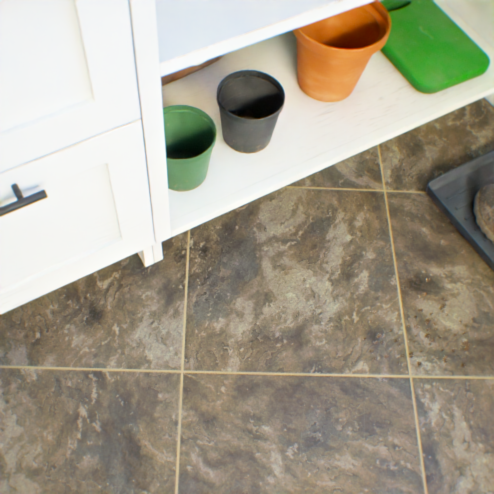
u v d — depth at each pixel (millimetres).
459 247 1246
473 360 1125
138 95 786
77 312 1128
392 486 1006
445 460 1032
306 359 1108
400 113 1259
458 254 1237
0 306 990
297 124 1227
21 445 1005
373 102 1270
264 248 1218
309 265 1205
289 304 1161
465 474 1022
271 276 1188
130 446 1015
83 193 887
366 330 1143
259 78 1150
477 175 1337
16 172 771
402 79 1308
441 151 1370
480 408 1080
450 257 1233
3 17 602
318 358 1110
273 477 1003
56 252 968
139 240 1054
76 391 1055
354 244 1235
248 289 1171
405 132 1392
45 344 1094
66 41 664
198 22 797
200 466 1005
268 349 1114
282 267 1199
